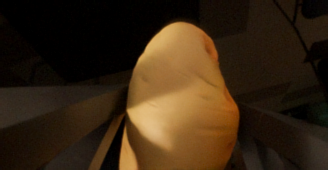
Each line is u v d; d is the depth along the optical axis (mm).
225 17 1162
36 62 1248
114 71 697
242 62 1582
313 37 1406
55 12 465
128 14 514
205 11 1109
